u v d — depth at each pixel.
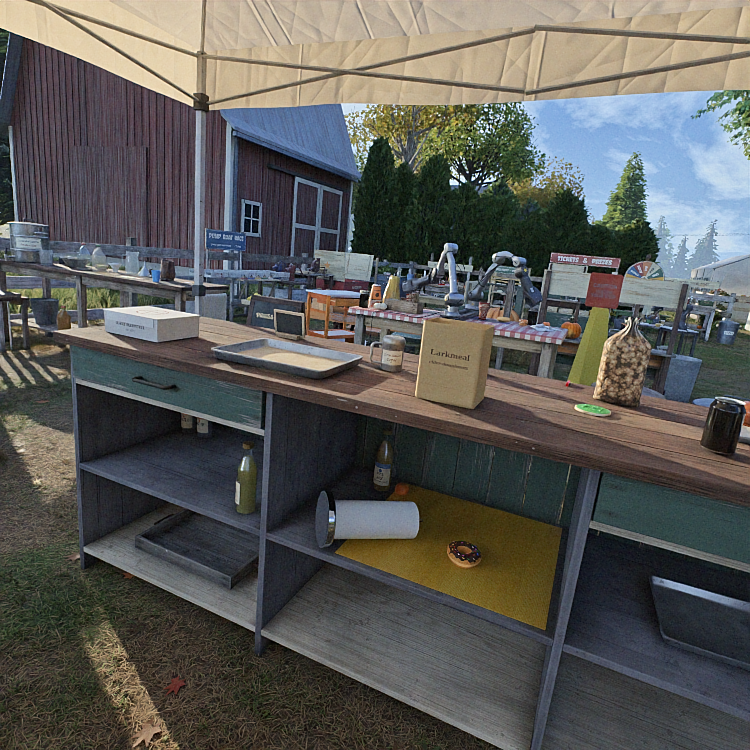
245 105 2.213
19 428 3.088
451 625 1.644
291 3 1.887
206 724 1.321
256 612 1.541
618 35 1.568
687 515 0.980
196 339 1.750
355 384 1.360
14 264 4.892
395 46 1.910
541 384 1.580
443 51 1.807
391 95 1.942
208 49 2.253
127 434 1.953
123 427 1.929
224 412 1.438
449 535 1.548
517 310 8.607
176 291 4.111
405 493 1.766
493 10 1.686
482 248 16.822
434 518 1.641
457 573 1.363
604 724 1.336
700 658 1.140
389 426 1.891
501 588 1.317
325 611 1.652
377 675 1.421
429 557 1.423
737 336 13.960
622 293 4.773
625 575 1.431
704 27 1.512
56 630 1.575
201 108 2.251
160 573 1.757
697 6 1.505
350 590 1.766
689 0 1.493
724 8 1.491
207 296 4.210
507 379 1.606
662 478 0.963
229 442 2.096
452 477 1.819
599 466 1.008
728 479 0.943
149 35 2.027
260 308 4.131
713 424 1.075
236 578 1.730
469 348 1.210
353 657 1.475
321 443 1.690
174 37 2.134
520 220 16.681
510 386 1.512
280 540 1.449
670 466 0.981
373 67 1.924
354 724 1.372
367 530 1.408
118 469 1.765
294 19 1.955
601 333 3.766
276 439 1.428
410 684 1.401
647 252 15.020
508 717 1.329
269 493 1.446
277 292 8.961
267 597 1.546
